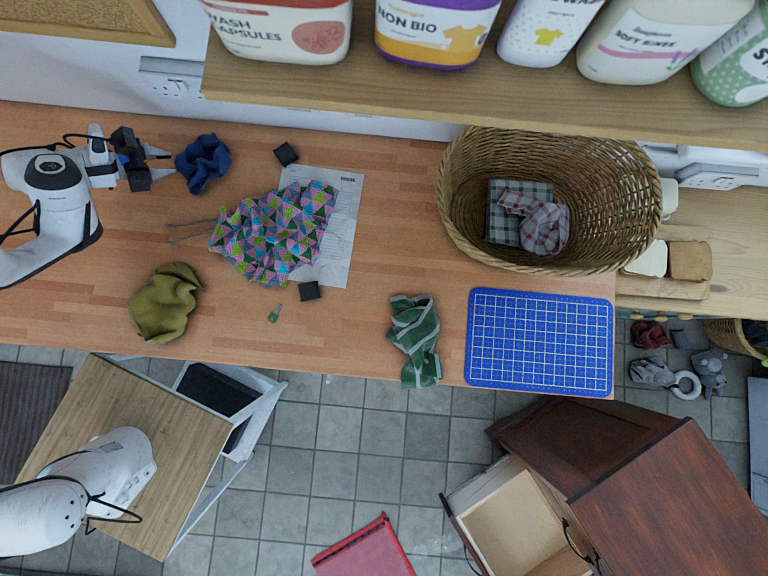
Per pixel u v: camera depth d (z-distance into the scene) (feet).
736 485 3.432
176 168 3.085
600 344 3.037
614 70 1.496
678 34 1.304
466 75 1.580
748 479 5.791
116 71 2.688
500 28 1.609
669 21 1.256
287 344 3.013
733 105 1.562
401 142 3.237
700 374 5.869
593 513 3.386
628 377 5.959
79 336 2.999
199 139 3.134
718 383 5.695
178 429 3.290
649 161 2.562
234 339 3.012
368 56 1.584
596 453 3.967
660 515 3.392
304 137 3.231
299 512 5.647
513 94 1.572
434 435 5.808
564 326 3.051
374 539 5.602
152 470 3.216
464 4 1.248
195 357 2.991
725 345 5.804
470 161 2.957
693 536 3.374
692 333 6.059
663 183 3.278
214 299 3.049
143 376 3.425
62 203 2.362
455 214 3.129
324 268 3.090
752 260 3.419
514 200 2.921
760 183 3.473
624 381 5.954
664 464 3.447
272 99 1.572
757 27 1.314
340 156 3.214
